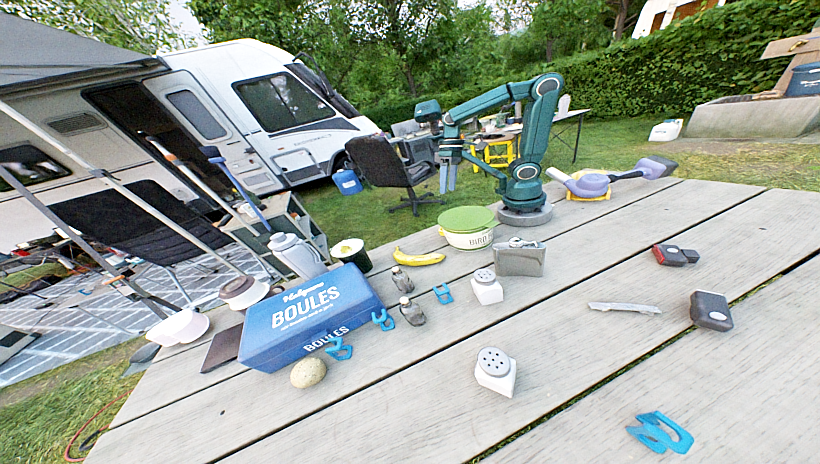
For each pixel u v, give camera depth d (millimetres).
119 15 6635
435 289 451
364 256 603
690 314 343
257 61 2754
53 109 2408
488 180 2693
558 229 603
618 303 373
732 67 2352
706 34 2317
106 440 388
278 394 387
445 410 311
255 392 401
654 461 232
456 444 278
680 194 610
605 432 258
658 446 236
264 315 464
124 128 2685
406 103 7103
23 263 3012
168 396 436
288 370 423
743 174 1611
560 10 10074
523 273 481
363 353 417
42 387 1393
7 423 1210
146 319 1792
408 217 2298
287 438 327
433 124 815
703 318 307
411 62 10308
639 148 2466
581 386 299
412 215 2339
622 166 2162
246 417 366
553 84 428
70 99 2411
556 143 3352
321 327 421
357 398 352
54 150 2570
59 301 2554
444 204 2368
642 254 465
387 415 322
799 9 1931
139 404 435
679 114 3136
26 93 2284
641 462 233
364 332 458
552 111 460
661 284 398
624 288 408
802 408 239
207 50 2563
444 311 457
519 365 339
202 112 2756
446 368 360
